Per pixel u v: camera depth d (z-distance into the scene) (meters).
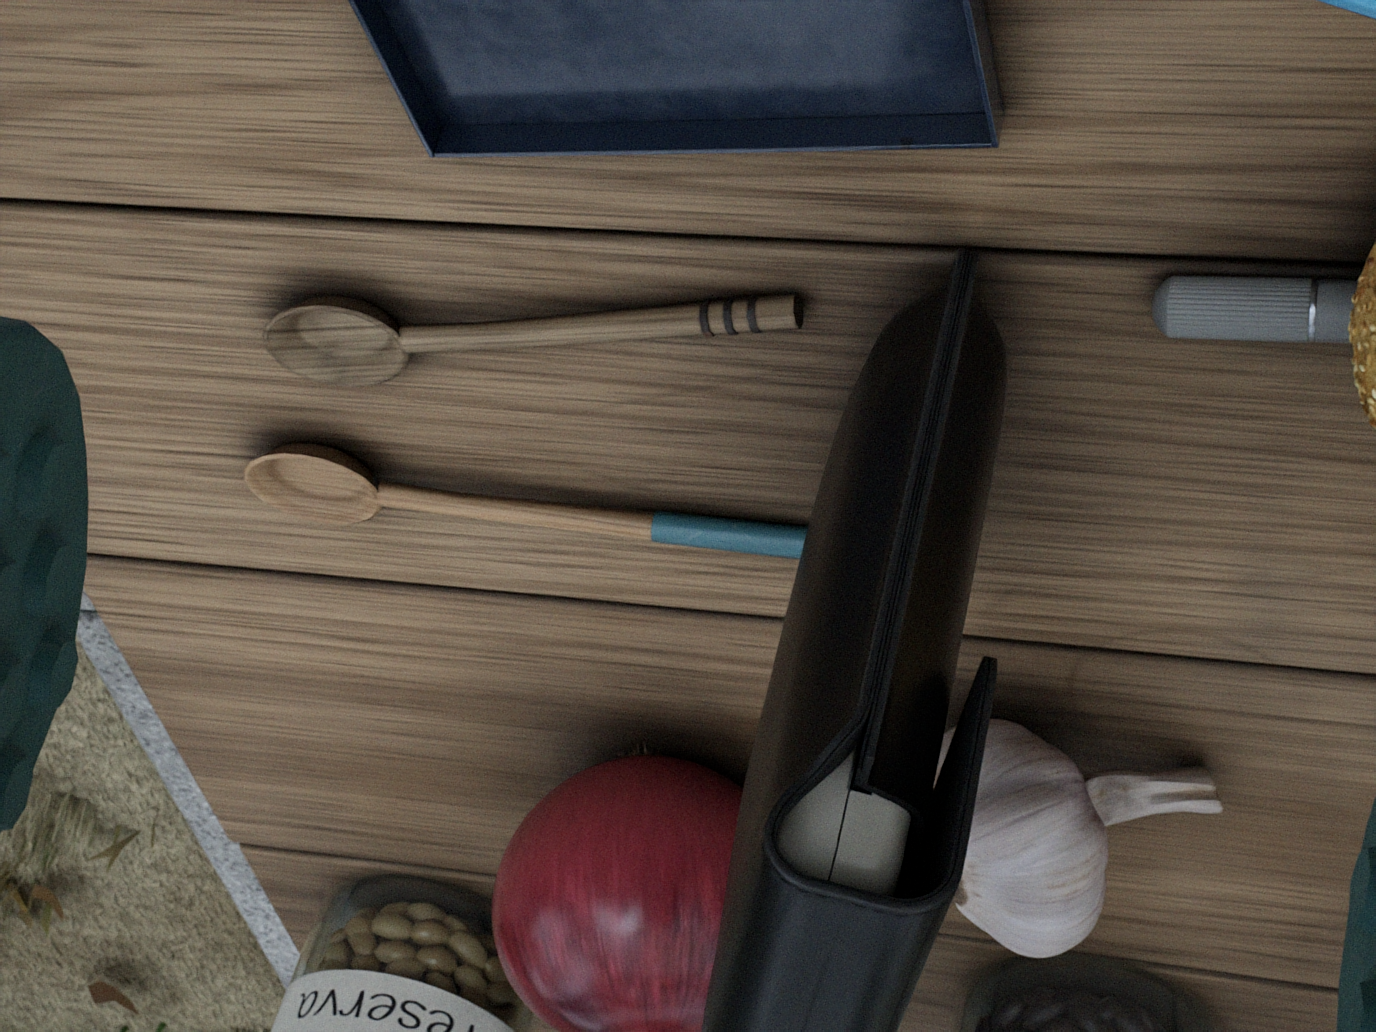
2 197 0.489
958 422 0.406
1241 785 0.546
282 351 0.491
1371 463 0.450
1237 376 0.439
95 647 1.899
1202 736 0.534
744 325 0.450
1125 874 0.589
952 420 0.405
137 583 0.591
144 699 1.949
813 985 0.369
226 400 0.521
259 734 0.639
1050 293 0.434
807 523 0.506
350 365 0.493
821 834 0.360
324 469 0.530
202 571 0.581
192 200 0.470
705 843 0.554
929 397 0.396
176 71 0.442
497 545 0.541
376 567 0.560
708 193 0.434
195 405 0.525
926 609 0.382
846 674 0.371
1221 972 0.620
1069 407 0.457
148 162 0.465
